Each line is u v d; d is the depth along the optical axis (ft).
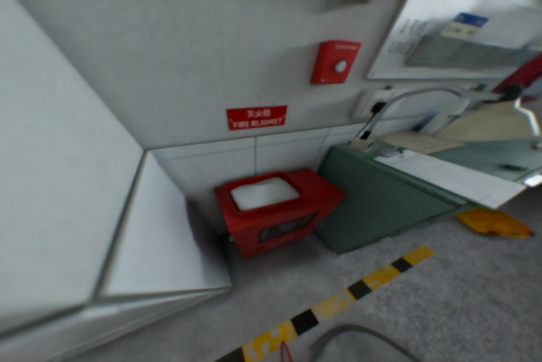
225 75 0.989
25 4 0.577
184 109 1.065
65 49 0.690
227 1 0.746
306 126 1.620
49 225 0.379
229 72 0.984
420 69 1.489
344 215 2.255
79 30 0.663
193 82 0.959
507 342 2.028
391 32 1.105
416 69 1.471
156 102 0.974
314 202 1.660
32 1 0.577
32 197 0.368
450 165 1.537
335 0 0.886
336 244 2.720
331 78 1.155
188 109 1.074
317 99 1.394
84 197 0.507
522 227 3.453
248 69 1.008
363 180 1.751
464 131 1.129
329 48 0.984
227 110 1.169
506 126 1.001
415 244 3.189
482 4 1.180
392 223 1.623
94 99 0.791
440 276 2.686
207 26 0.788
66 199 0.446
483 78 2.012
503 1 1.223
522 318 2.229
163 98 0.970
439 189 1.237
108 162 0.701
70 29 0.654
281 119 1.419
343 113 1.662
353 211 2.065
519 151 1.870
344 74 1.167
